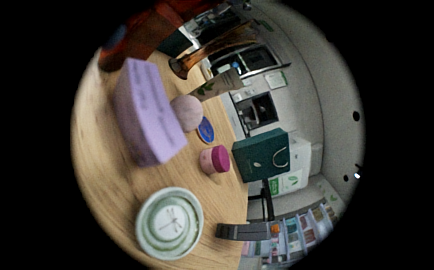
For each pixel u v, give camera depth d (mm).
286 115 1384
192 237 65
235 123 1352
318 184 1062
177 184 108
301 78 1043
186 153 149
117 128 54
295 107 1274
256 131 1658
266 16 647
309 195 1038
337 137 680
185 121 104
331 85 520
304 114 1232
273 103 1409
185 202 94
